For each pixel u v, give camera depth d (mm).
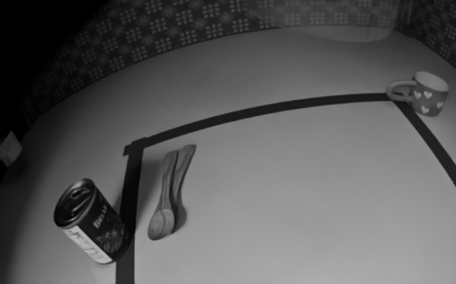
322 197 373
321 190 377
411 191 378
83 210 257
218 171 395
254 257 339
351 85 492
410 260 335
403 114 454
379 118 445
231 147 416
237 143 419
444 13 478
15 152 377
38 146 488
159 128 449
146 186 391
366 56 561
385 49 591
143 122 463
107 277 331
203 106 469
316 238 348
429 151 413
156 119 463
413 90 423
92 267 337
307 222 357
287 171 392
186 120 453
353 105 460
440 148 418
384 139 421
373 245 343
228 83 502
